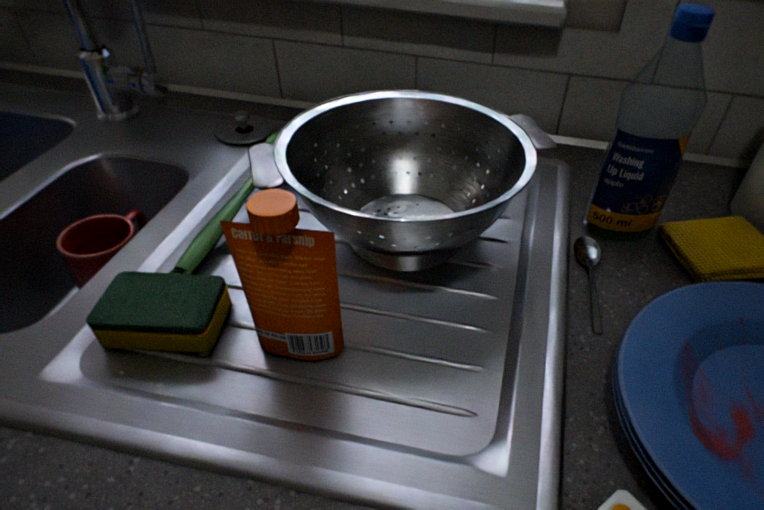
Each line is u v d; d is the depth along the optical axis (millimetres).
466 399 415
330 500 349
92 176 648
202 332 420
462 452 382
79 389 400
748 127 658
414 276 516
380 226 421
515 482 361
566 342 455
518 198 622
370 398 412
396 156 592
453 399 415
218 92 775
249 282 387
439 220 406
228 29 708
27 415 380
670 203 621
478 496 352
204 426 382
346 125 561
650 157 491
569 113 692
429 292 501
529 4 595
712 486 330
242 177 630
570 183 638
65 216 625
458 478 361
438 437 390
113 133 680
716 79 628
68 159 631
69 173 624
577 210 603
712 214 608
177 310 425
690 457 345
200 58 745
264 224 336
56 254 618
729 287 463
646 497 359
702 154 694
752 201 574
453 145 582
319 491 350
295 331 410
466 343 457
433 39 662
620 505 337
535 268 523
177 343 425
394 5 621
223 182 612
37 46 785
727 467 348
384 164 589
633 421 359
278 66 730
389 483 356
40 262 599
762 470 356
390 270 521
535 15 597
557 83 669
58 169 615
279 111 749
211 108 747
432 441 388
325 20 673
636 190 516
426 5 614
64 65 799
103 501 342
